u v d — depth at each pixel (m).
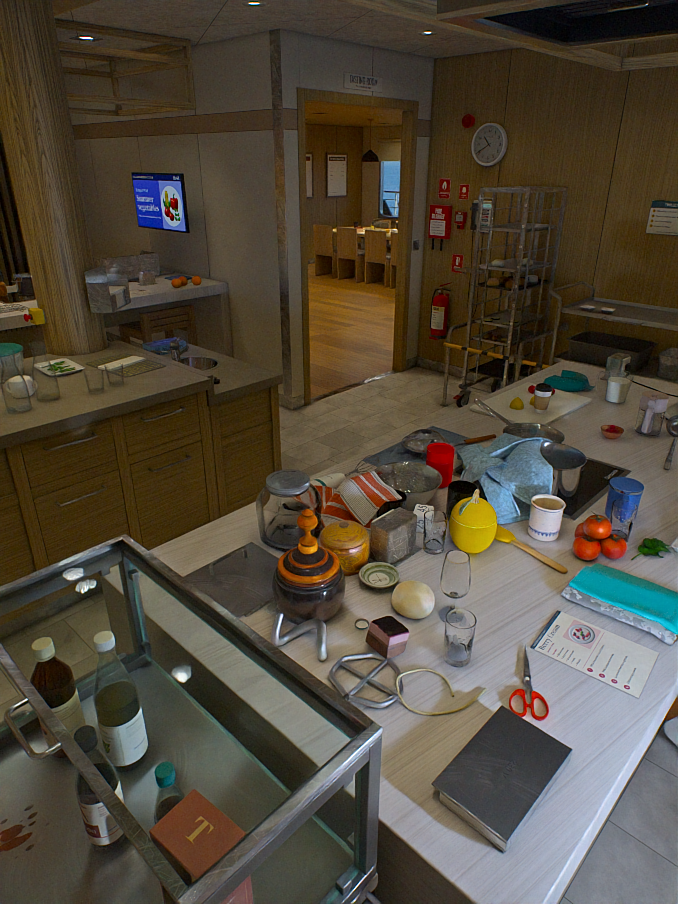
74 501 2.527
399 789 0.964
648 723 1.079
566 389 2.680
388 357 6.333
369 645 1.252
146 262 5.147
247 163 4.449
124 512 2.767
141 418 2.680
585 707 1.111
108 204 5.973
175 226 4.967
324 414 4.888
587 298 4.477
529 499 1.674
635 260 4.378
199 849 0.716
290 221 4.386
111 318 4.987
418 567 1.494
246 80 4.203
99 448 2.582
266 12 3.455
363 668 1.195
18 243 6.233
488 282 4.614
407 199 5.241
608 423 2.330
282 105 4.049
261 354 5.032
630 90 4.077
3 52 2.625
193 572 1.463
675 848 1.794
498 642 1.261
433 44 4.362
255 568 1.478
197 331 5.438
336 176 12.010
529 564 1.507
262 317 4.875
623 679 1.169
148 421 2.716
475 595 1.398
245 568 1.478
